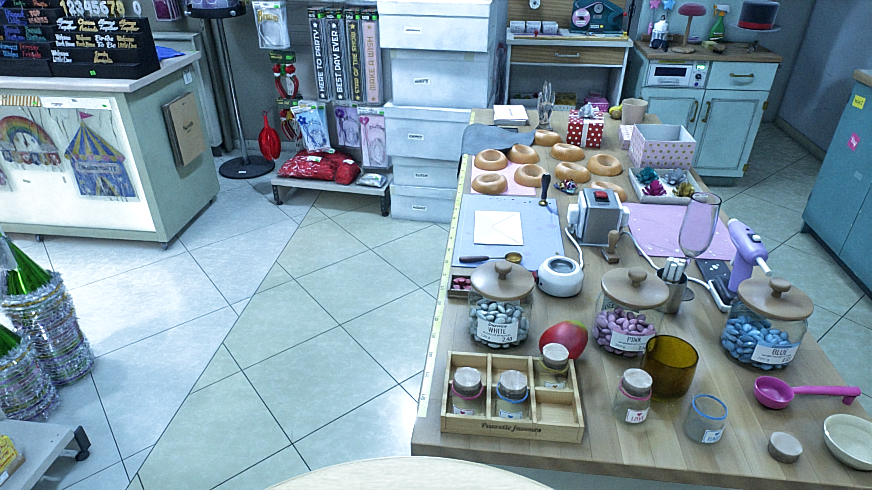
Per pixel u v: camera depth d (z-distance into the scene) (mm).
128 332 2397
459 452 810
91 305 2561
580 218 1275
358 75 3015
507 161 1685
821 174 2903
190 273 2783
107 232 2943
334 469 590
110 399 2070
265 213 3326
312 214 3313
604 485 870
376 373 2180
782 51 4378
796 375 925
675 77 3264
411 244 3013
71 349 2087
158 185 2815
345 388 2113
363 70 3043
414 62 2780
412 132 2945
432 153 2982
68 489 1750
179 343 2335
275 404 2046
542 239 1300
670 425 837
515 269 979
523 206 1443
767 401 850
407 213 3224
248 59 3853
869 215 2517
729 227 1091
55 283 1989
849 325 2418
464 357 924
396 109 2895
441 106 2874
